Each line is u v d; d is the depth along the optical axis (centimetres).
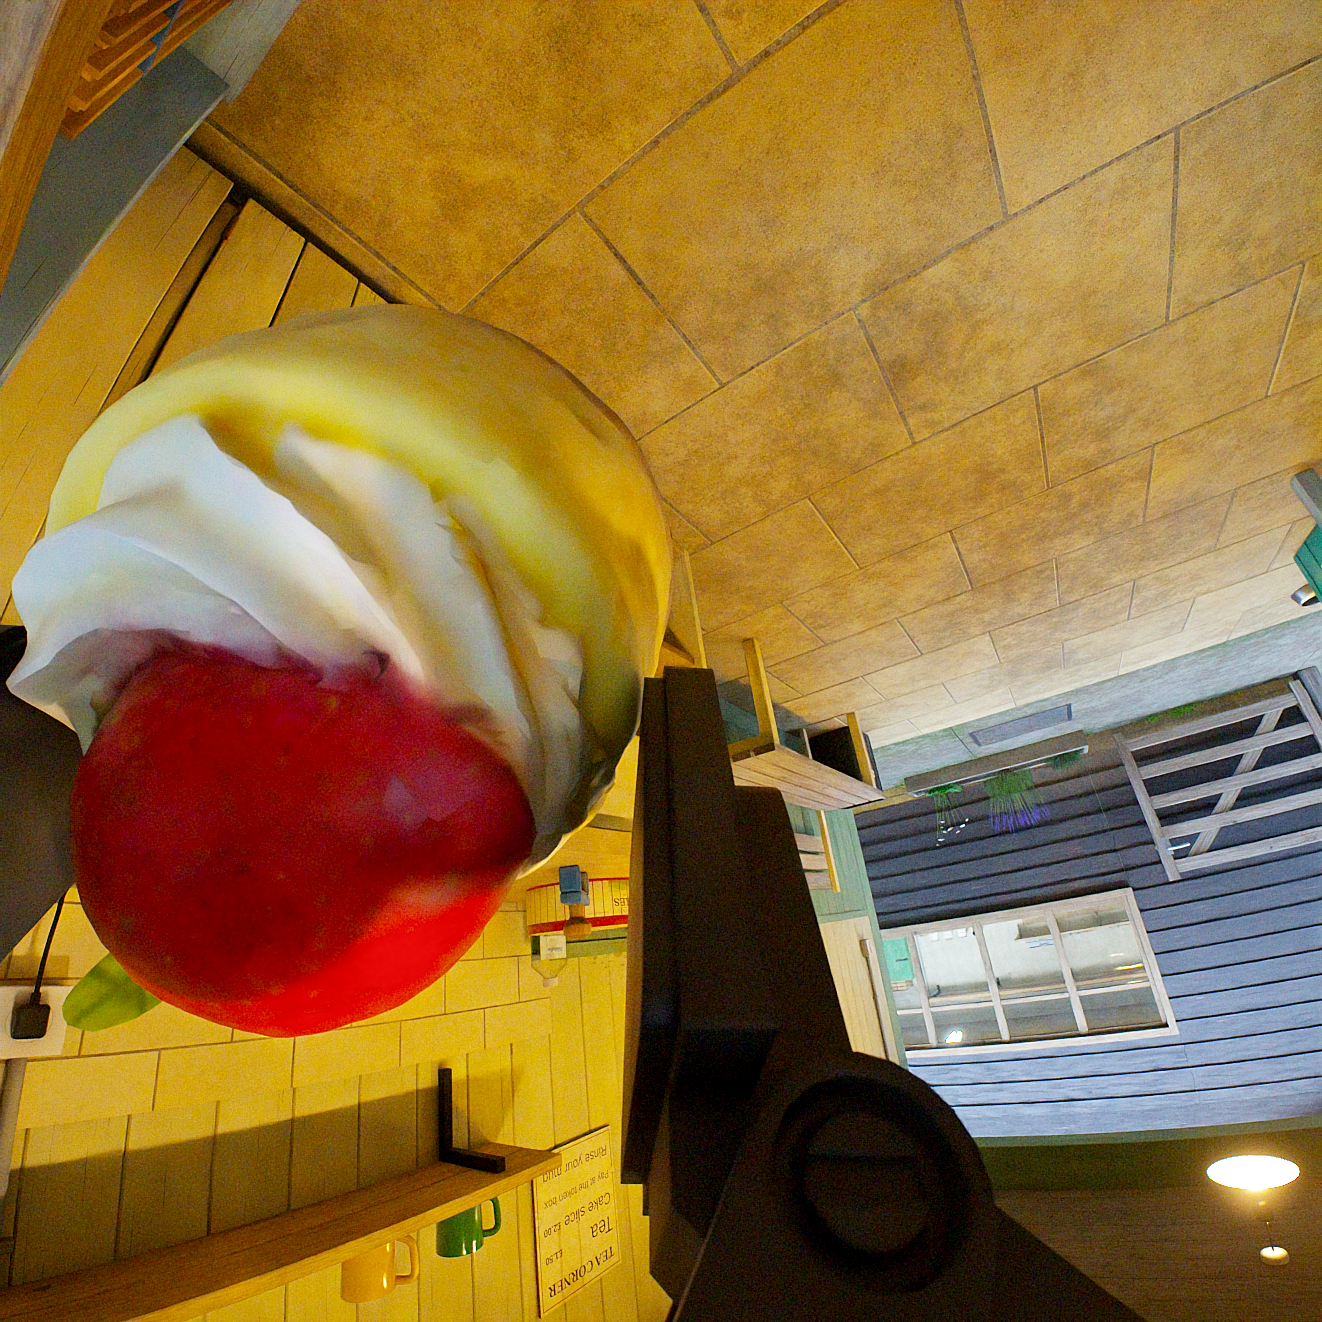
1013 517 167.5
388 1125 95.6
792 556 174.5
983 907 440.1
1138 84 70.3
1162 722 404.8
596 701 6.3
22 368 41.7
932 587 200.4
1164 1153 225.9
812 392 120.4
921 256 95.0
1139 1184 227.0
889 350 112.4
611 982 153.4
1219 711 384.6
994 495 157.1
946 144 78.7
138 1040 71.8
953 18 64.3
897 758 415.4
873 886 494.4
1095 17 63.2
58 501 5.2
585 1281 111.8
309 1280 76.4
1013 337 111.1
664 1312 125.2
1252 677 353.5
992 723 365.0
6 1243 51.5
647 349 107.5
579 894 85.2
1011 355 115.1
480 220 83.3
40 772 5.9
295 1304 73.6
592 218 85.2
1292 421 136.7
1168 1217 198.4
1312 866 327.7
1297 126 73.5
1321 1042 297.6
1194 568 207.3
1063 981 616.2
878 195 85.3
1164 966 360.7
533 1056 125.3
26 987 61.5
